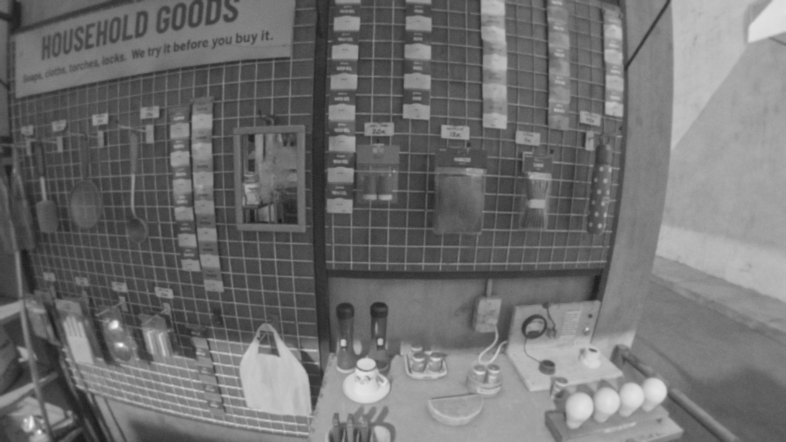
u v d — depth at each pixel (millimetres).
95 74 686
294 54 705
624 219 838
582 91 718
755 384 1333
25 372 874
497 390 657
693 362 1704
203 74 710
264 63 708
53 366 927
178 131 729
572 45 692
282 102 729
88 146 677
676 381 1550
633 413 502
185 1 654
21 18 679
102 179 763
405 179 770
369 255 804
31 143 732
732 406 1220
